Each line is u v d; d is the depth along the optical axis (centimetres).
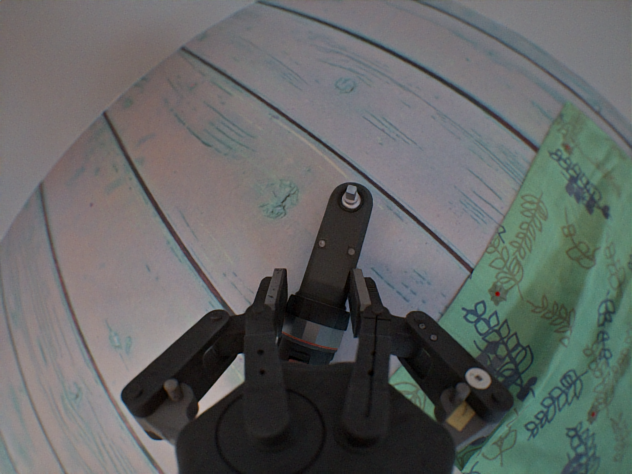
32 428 16.1
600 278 14.2
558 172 17.5
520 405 11.1
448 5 27.1
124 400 6.7
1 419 16.6
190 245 20.1
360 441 5.6
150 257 20.3
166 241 20.6
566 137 18.4
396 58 24.0
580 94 20.1
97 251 21.4
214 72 26.9
